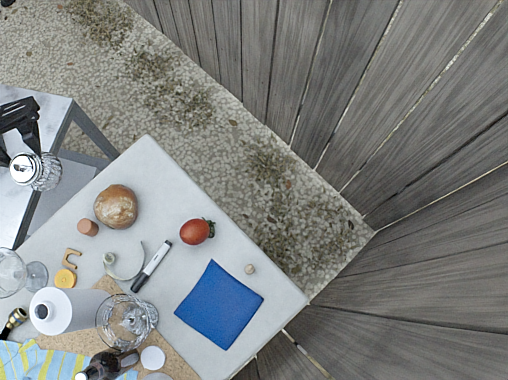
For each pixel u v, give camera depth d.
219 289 0.767
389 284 0.747
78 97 1.726
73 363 0.710
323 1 0.777
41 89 1.742
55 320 0.532
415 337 0.449
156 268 0.784
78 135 1.670
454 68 0.632
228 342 0.735
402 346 0.459
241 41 1.227
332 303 1.061
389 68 0.778
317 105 1.154
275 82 1.261
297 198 1.593
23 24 1.870
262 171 1.605
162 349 0.733
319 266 1.515
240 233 0.807
